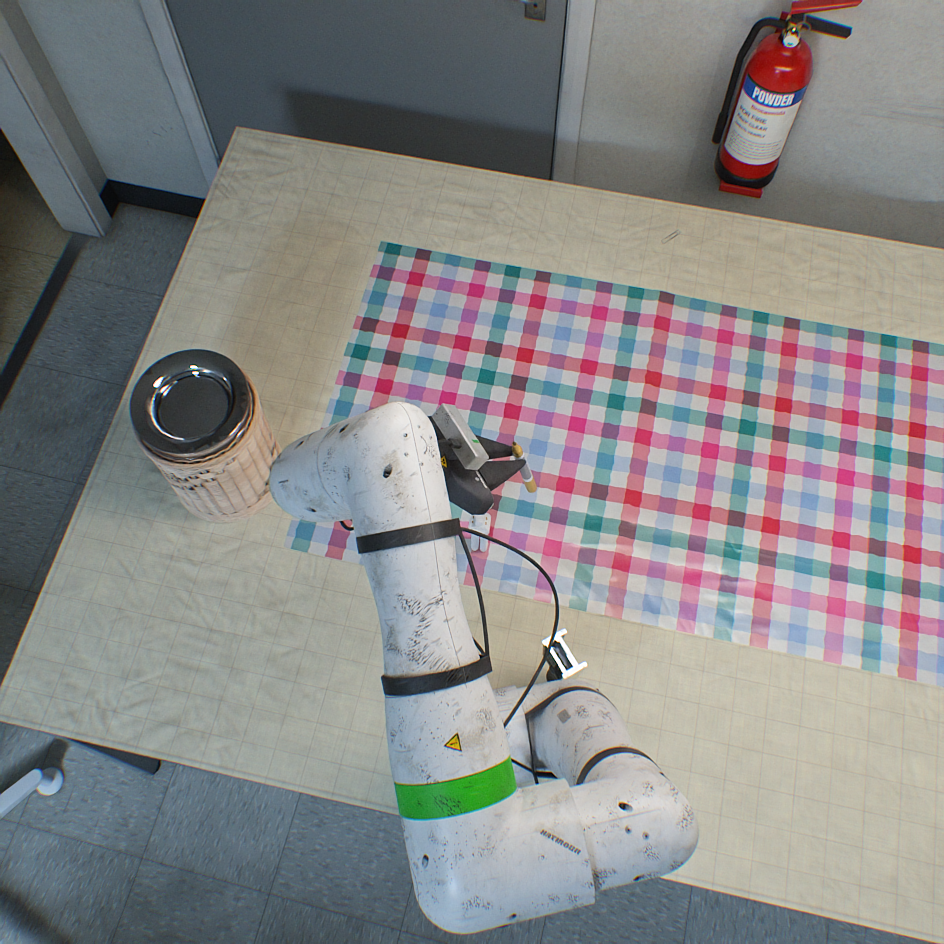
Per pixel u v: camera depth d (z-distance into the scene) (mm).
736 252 2003
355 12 2115
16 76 2372
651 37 1983
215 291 1965
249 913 2171
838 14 1835
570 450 1817
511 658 1658
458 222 2035
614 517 1760
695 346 1910
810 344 1912
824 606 1694
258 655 1661
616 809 984
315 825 2247
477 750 964
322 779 1578
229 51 2311
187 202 2896
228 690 1637
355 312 1944
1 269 2883
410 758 966
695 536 1747
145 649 1665
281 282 1974
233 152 2113
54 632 1678
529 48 2086
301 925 2161
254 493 1713
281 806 2264
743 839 1540
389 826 2246
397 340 1916
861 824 1549
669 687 1638
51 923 2163
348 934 2154
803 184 2238
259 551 1738
